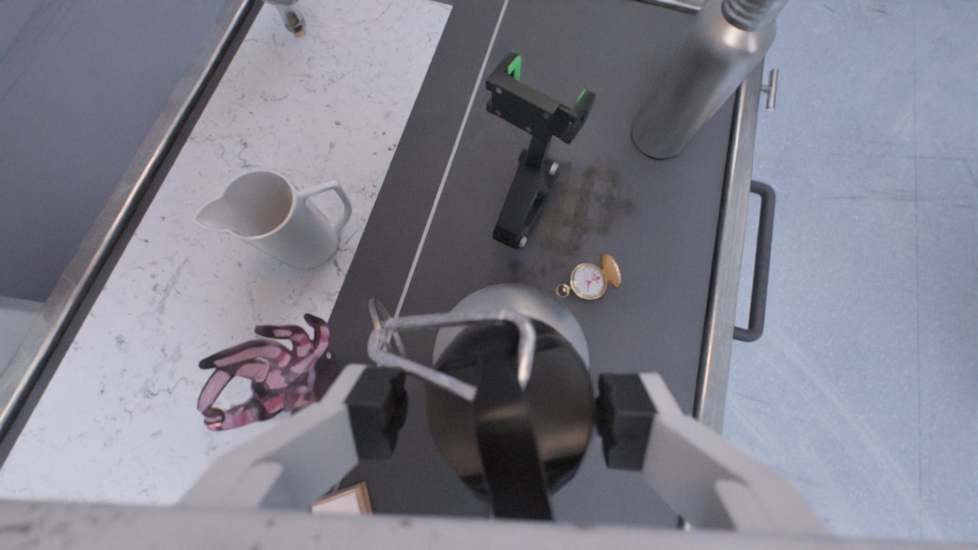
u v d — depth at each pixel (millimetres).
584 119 272
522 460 73
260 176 344
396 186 448
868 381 1195
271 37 497
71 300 397
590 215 445
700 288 425
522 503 74
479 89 486
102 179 712
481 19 515
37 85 590
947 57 1534
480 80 489
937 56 1534
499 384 78
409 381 392
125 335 396
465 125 471
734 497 59
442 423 103
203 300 407
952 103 1476
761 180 1368
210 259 419
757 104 481
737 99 489
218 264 418
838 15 1576
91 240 413
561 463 96
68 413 375
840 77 1495
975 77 1511
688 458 72
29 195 616
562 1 526
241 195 349
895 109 1462
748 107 479
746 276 1274
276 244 338
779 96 1464
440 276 421
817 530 55
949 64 1525
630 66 501
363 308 410
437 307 412
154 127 451
